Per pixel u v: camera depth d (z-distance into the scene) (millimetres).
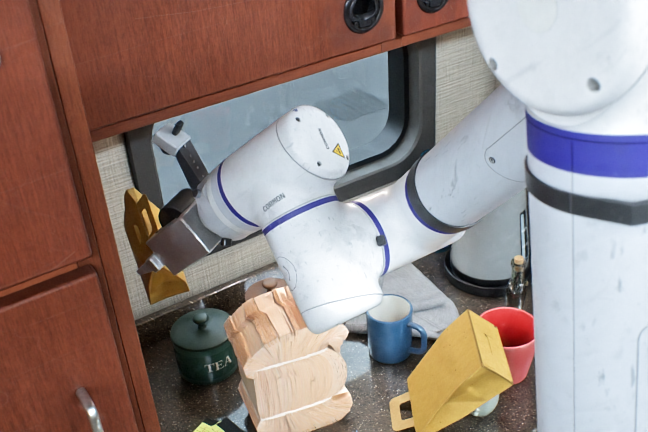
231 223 1021
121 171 1364
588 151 486
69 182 699
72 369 779
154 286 1245
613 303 520
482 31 502
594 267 516
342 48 1102
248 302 1274
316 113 971
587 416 569
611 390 549
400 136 1733
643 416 552
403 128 1728
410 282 1636
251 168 969
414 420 1301
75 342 769
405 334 1416
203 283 1559
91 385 799
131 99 961
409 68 1665
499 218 1521
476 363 1205
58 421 795
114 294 796
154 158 1383
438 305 1560
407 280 1643
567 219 516
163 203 1471
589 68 441
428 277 1655
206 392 1411
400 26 1152
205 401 1392
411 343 1450
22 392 758
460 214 914
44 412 781
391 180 1716
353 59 1147
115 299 799
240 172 981
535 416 1319
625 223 486
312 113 966
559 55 456
